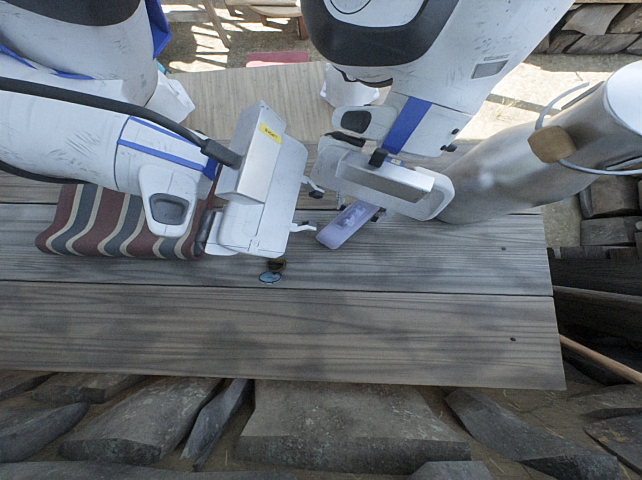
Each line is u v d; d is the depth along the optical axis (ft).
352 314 1.137
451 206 1.012
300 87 1.890
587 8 3.802
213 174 0.510
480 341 1.103
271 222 0.670
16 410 1.103
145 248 1.086
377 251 1.196
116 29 0.307
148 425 0.914
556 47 4.480
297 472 0.833
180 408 1.024
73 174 0.403
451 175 0.934
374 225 1.224
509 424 1.052
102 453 0.818
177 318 1.147
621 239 3.322
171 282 1.181
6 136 0.311
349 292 1.159
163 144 0.412
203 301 1.162
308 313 1.142
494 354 1.091
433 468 0.758
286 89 1.888
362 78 0.604
